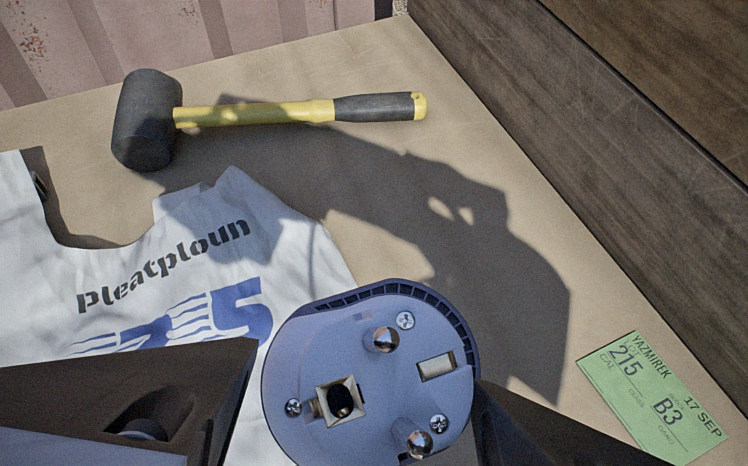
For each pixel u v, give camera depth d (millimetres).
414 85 650
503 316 464
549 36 481
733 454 397
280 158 576
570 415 413
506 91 574
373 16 905
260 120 578
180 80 654
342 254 502
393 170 566
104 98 633
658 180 417
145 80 562
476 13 580
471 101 633
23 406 66
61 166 567
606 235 496
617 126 439
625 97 421
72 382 76
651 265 454
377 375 116
